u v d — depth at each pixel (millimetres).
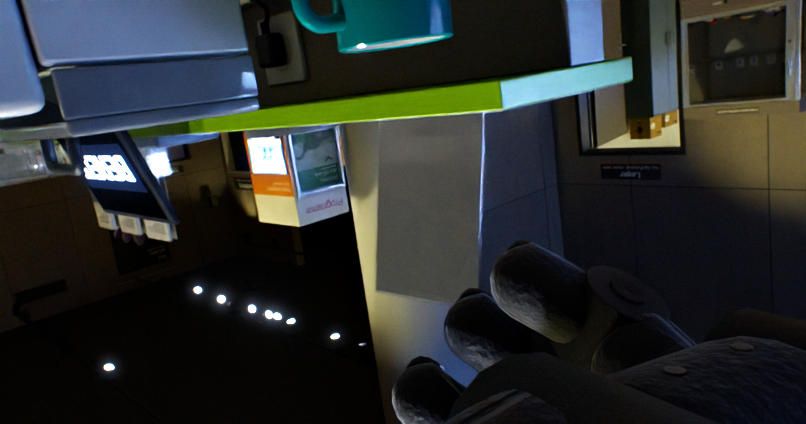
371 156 4845
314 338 8919
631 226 6358
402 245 695
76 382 8667
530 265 113
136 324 10664
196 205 13697
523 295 112
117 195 865
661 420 51
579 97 6441
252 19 807
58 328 11085
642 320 105
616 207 6427
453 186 645
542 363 65
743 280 5710
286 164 4613
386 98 517
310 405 7043
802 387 62
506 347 124
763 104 4788
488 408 56
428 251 668
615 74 542
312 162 4729
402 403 131
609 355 104
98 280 12383
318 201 4795
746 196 5519
